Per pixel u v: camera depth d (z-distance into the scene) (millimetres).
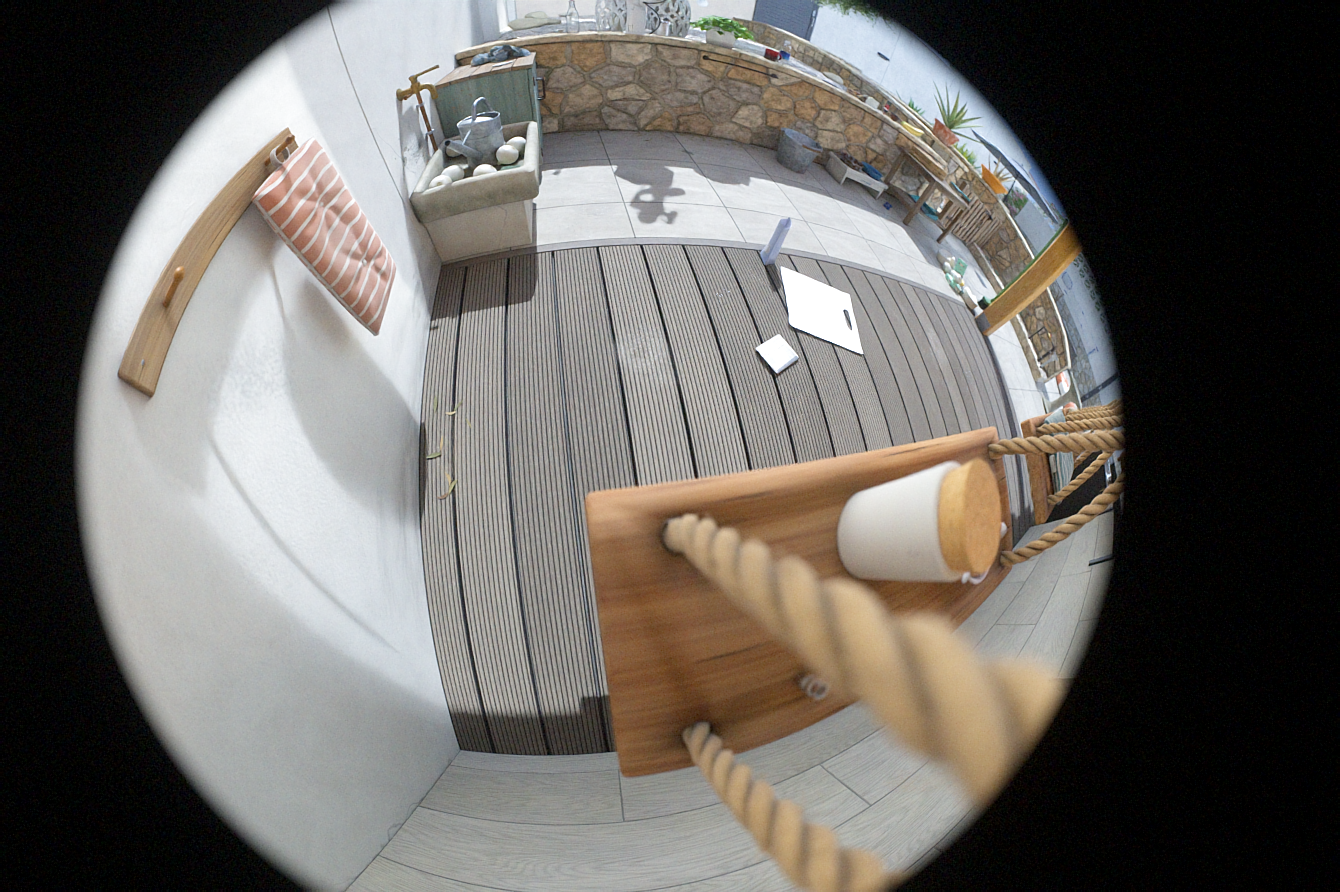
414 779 414
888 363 977
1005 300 784
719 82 963
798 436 894
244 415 281
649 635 206
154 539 100
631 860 258
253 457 298
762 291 1028
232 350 245
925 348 1014
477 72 614
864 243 1176
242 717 134
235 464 261
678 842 291
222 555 212
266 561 295
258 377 306
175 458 150
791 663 197
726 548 126
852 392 938
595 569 220
